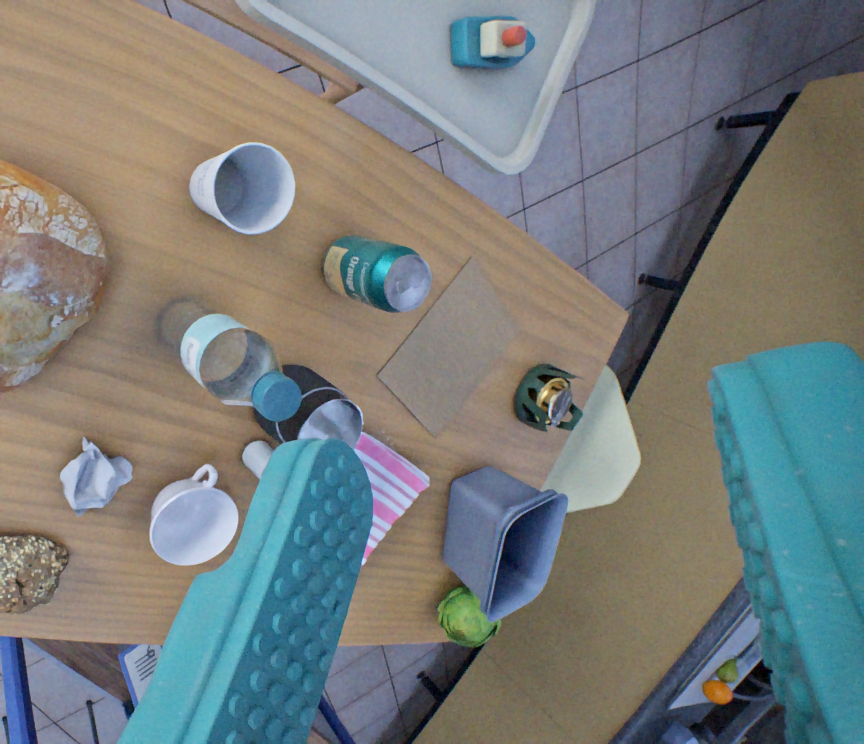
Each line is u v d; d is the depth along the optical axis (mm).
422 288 510
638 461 900
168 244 525
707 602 1475
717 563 1474
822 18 1664
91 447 565
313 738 817
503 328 720
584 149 1545
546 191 1561
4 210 388
